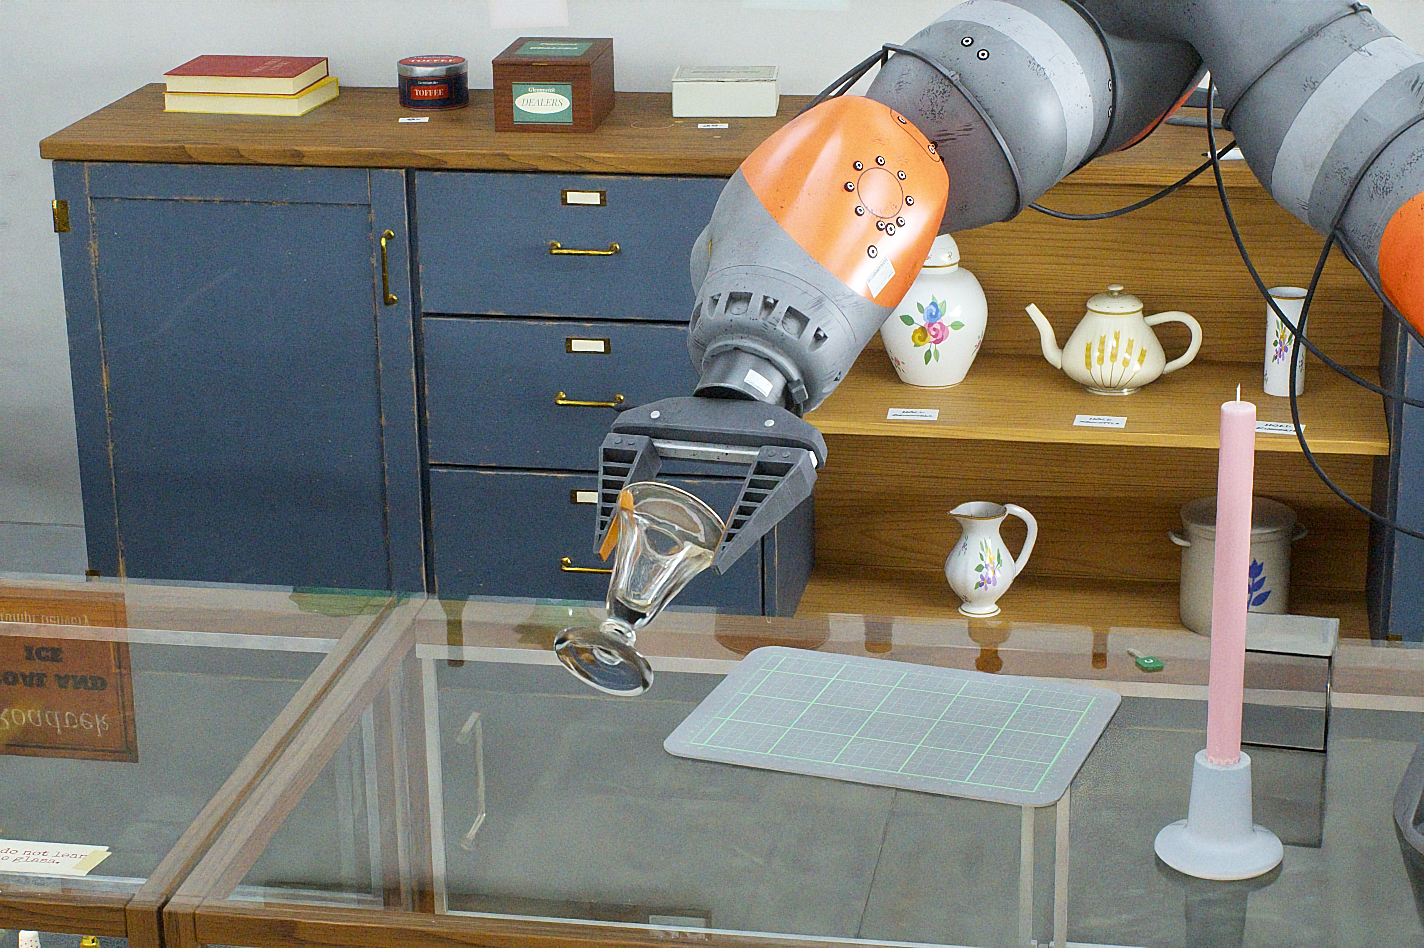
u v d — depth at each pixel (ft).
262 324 14.371
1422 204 6.011
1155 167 13.269
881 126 5.799
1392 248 6.076
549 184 13.851
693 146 13.825
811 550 15.585
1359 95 6.197
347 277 14.210
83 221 14.344
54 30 15.653
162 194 14.223
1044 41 6.133
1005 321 15.117
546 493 14.368
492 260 14.026
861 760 6.826
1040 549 15.486
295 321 14.334
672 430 5.557
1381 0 14.357
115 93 15.706
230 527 14.761
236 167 14.108
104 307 14.494
